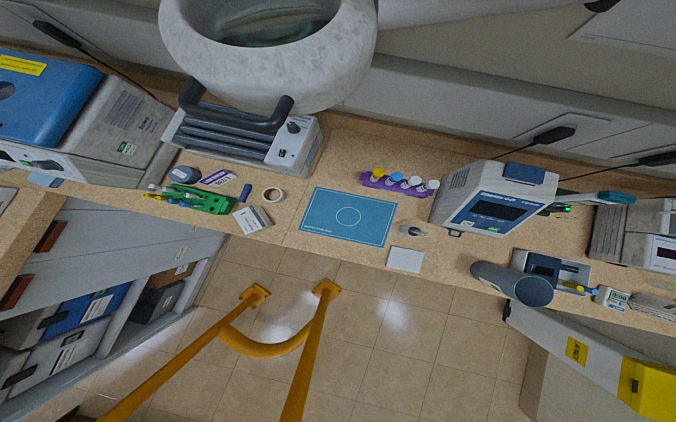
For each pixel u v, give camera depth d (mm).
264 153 347
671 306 353
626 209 378
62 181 437
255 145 351
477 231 347
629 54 186
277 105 100
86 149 298
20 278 453
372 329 1208
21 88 264
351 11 93
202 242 1038
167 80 419
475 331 1209
